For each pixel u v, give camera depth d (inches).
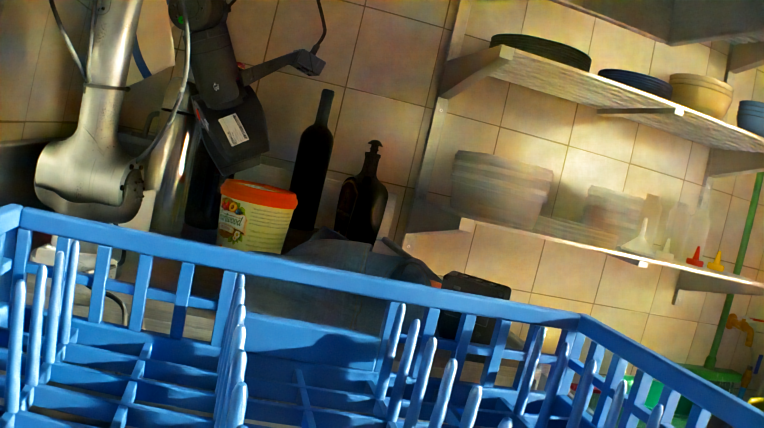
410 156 60.95
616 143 65.19
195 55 33.45
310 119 58.54
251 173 57.54
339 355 20.08
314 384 20.06
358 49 58.43
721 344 72.46
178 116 35.88
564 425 20.39
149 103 55.37
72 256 16.45
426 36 59.50
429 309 20.50
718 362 72.81
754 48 62.30
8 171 27.01
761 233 71.31
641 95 49.81
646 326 69.47
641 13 23.86
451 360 14.05
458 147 61.76
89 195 25.19
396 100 59.87
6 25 25.93
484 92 61.46
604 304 67.80
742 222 70.37
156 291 18.70
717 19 21.33
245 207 34.45
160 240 18.44
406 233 61.20
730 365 73.37
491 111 61.89
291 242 47.98
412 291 20.24
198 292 28.10
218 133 33.13
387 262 31.61
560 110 63.34
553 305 66.48
